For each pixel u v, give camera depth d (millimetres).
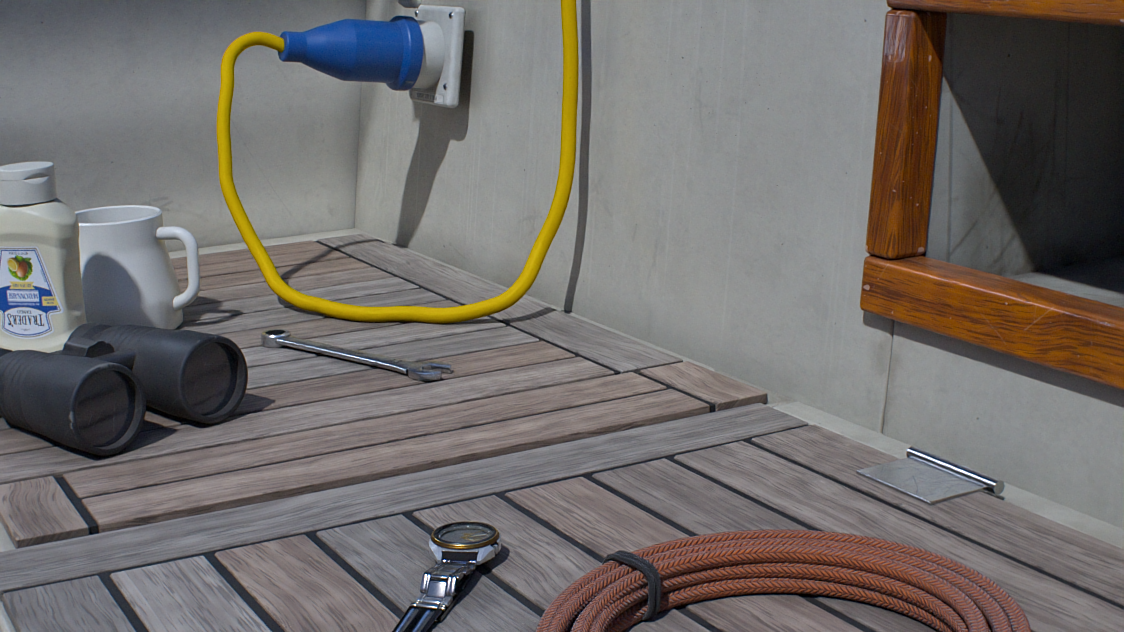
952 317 858
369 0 1572
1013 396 831
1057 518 784
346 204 1617
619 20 1164
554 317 1196
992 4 818
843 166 949
